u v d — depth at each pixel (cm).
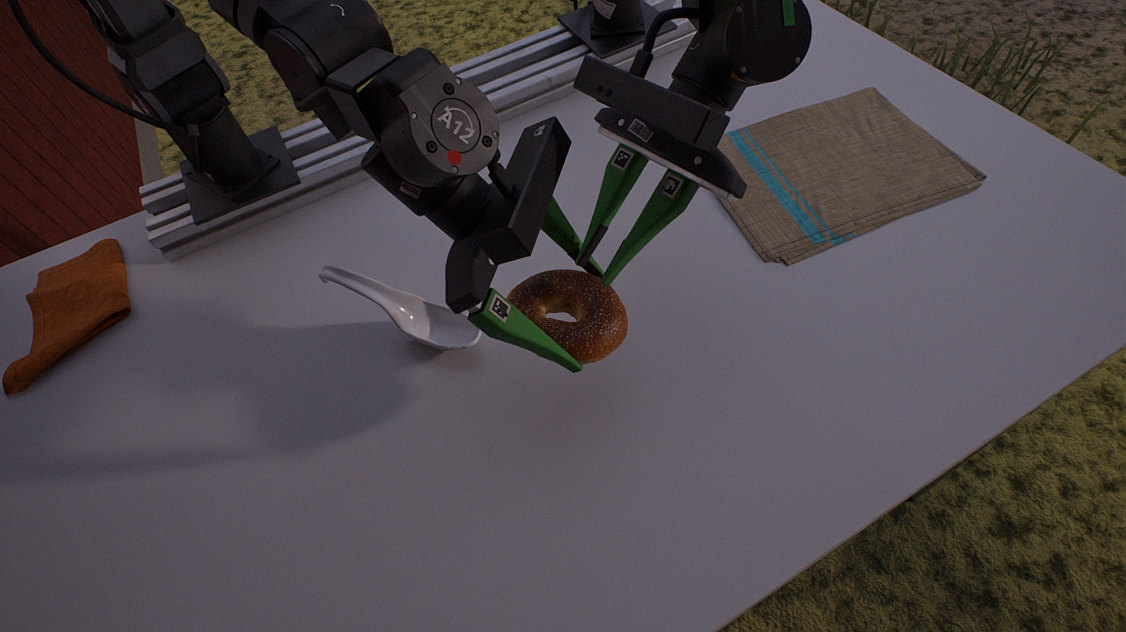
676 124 40.0
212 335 65.4
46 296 68.8
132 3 54.1
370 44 37.2
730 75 40.7
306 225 74.1
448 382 59.5
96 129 170.8
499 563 49.2
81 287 69.2
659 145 46.6
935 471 50.6
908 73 81.4
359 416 58.1
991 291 60.3
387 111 34.6
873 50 85.0
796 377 56.7
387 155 36.7
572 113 82.4
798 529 48.8
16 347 66.7
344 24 36.0
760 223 67.5
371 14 36.9
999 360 55.9
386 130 36.0
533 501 51.9
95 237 76.0
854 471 51.1
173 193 73.6
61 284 70.6
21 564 52.5
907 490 49.9
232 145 68.8
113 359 64.6
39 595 50.8
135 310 68.4
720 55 40.0
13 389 62.2
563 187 74.2
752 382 56.7
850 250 64.8
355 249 71.0
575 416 56.2
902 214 66.7
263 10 35.3
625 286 64.5
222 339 64.9
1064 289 59.8
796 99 80.2
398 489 53.6
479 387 58.9
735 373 57.4
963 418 53.0
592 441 54.7
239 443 57.5
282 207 74.6
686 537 49.2
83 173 149.6
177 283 70.2
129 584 50.7
